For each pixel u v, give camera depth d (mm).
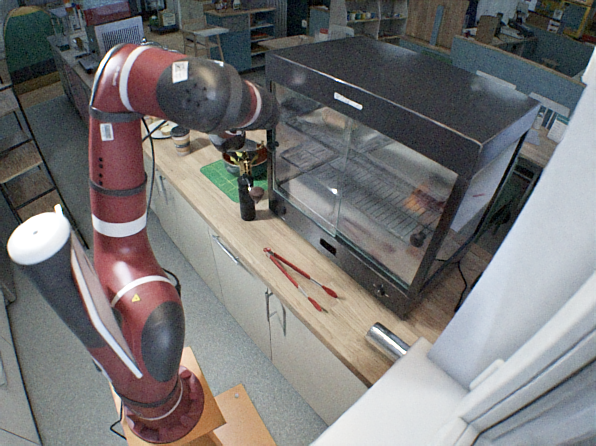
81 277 372
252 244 1094
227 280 1491
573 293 306
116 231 592
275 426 1475
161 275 626
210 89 428
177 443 702
